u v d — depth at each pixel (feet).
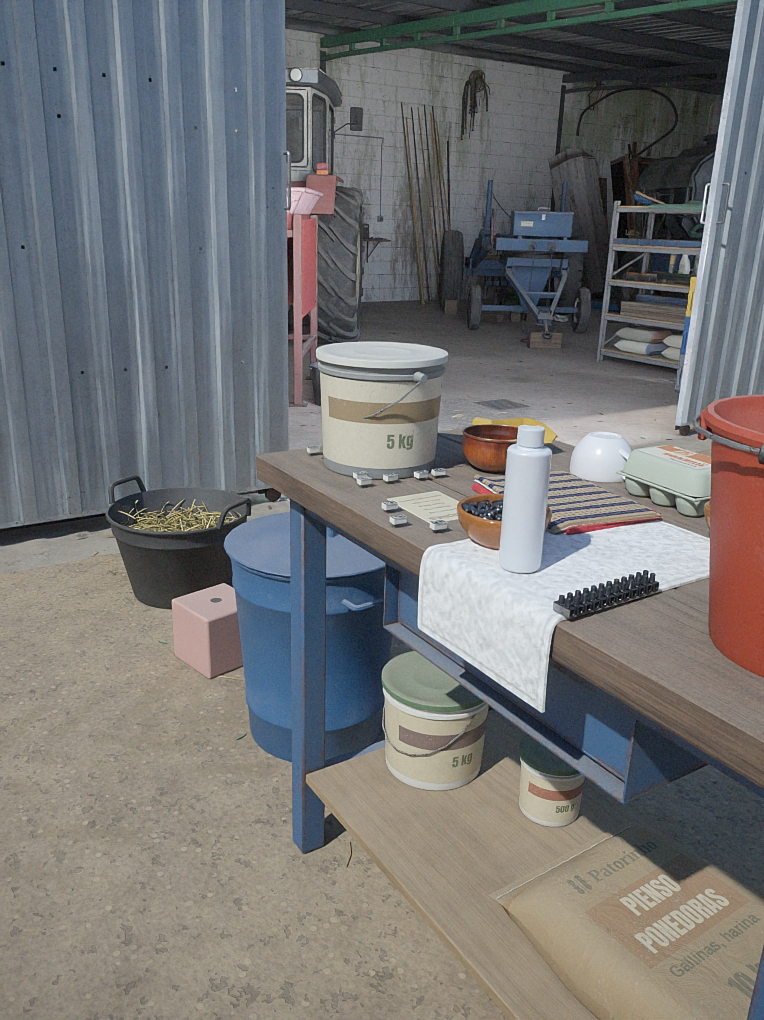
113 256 10.086
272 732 6.405
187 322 10.719
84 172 9.579
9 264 9.474
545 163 45.911
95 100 9.495
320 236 24.917
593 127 46.926
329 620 5.923
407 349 4.592
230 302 10.942
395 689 5.083
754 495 2.402
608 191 48.879
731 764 2.356
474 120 42.770
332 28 36.926
